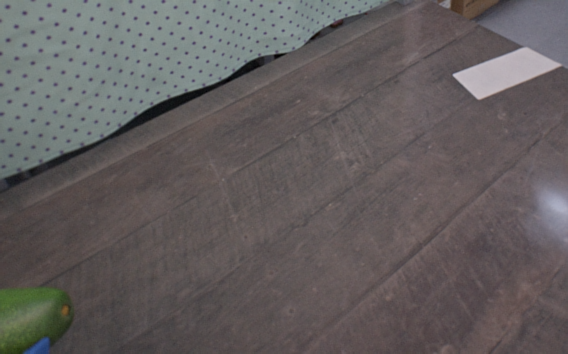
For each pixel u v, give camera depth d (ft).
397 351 1.560
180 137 2.426
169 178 2.207
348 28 3.212
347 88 2.703
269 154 2.314
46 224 2.008
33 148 2.245
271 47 2.974
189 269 1.828
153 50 2.506
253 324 1.649
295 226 1.978
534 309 1.652
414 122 2.460
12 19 1.967
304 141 2.378
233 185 2.165
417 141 2.350
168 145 2.382
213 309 1.697
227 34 2.729
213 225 1.992
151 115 3.921
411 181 2.150
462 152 2.279
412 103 2.580
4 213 2.057
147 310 1.697
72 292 1.756
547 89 2.627
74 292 1.756
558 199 2.031
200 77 2.716
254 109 2.585
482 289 1.723
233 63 2.837
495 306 1.669
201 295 1.741
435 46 3.006
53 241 1.939
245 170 2.236
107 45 2.308
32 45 2.055
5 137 2.147
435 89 2.667
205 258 1.866
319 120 2.498
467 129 2.403
